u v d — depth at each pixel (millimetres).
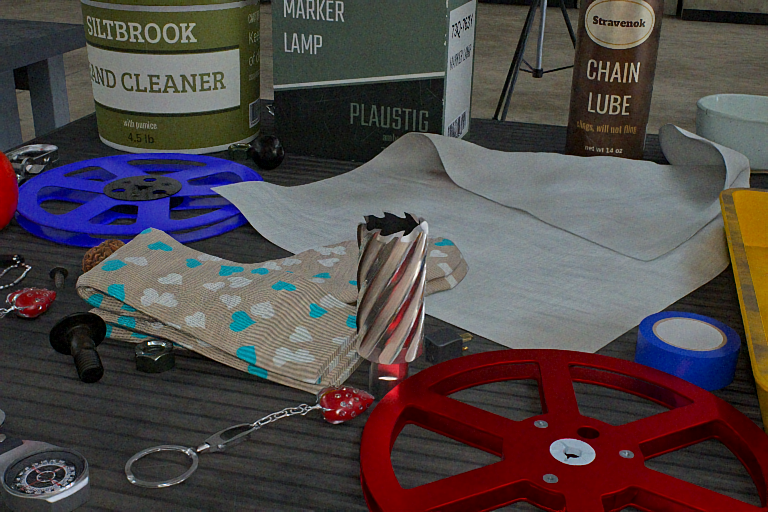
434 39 726
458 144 748
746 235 623
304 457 398
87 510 363
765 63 6342
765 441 398
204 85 771
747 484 388
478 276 573
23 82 1770
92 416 423
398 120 761
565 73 5881
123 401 435
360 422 424
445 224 654
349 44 750
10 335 491
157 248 508
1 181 595
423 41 730
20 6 7843
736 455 405
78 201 675
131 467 389
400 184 731
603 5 726
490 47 6639
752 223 621
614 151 766
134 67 757
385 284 411
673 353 452
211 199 685
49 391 442
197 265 503
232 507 366
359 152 783
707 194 721
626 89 746
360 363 473
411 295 414
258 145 754
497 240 628
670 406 439
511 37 7038
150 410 429
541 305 538
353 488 379
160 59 753
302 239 622
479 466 395
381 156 767
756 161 769
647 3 721
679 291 560
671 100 5273
